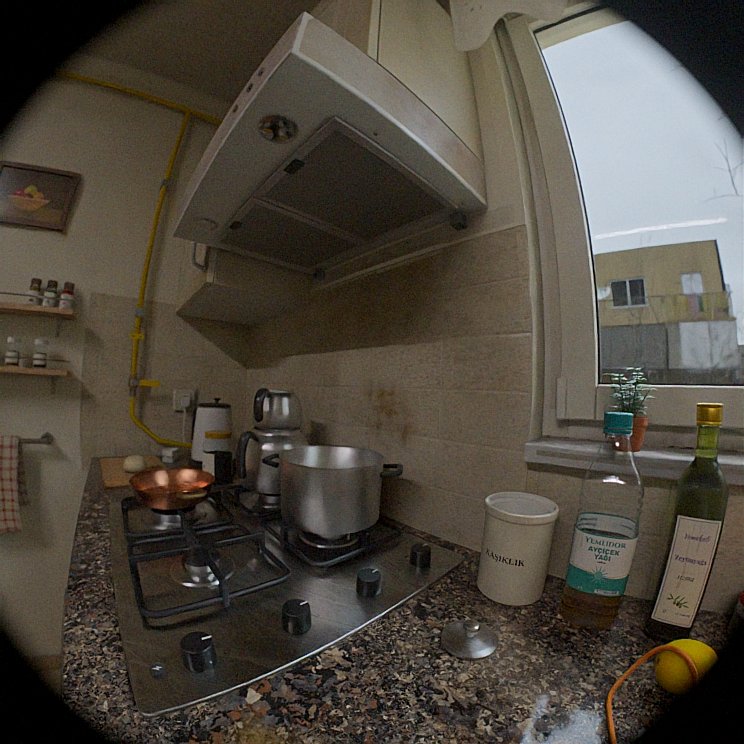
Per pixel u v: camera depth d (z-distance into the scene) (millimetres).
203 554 384
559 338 510
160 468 649
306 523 489
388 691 228
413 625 330
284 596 369
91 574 324
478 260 560
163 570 378
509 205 512
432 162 431
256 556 465
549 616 323
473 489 544
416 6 412
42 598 688
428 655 278
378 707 208
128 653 212
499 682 229
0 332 666
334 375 864
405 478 663
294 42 240
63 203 762
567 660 241
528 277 489
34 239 719
